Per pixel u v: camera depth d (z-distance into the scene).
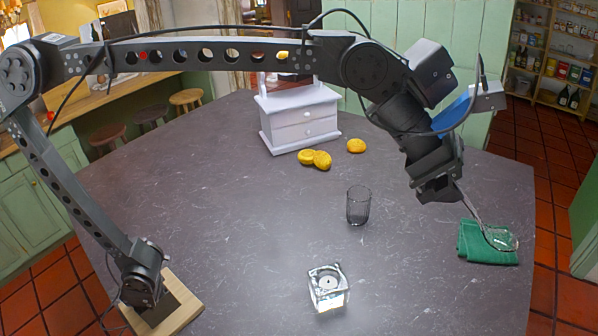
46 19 4.691
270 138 1.054
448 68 0.293
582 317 0.930
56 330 1.074
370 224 0.742
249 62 0.273
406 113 0.320
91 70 0.245
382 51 0.270
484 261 0.580
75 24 5.364
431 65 0.289
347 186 0.884
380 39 1.233
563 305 1.031
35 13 4.324
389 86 0.293
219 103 1.559
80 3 5.255
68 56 0.229
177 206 0.843
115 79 1.975
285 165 1.003
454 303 0.514
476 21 0.969
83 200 0.348
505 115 2.999
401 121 0.324
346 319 0.520
